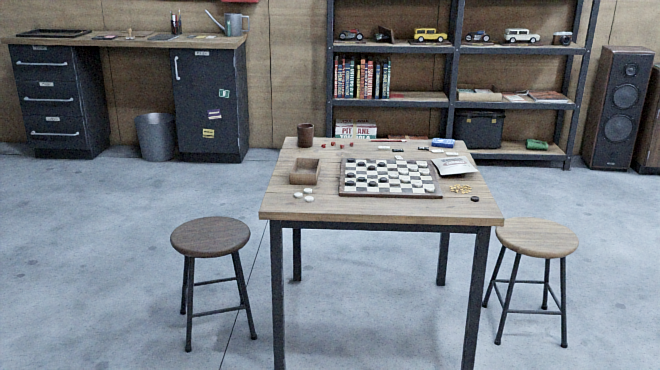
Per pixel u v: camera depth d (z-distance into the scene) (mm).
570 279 2909
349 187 2079
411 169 2230
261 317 2592
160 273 2928
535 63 4350
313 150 2486
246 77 4457
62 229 3364
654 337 2494
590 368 2307
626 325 2568
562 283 2347
